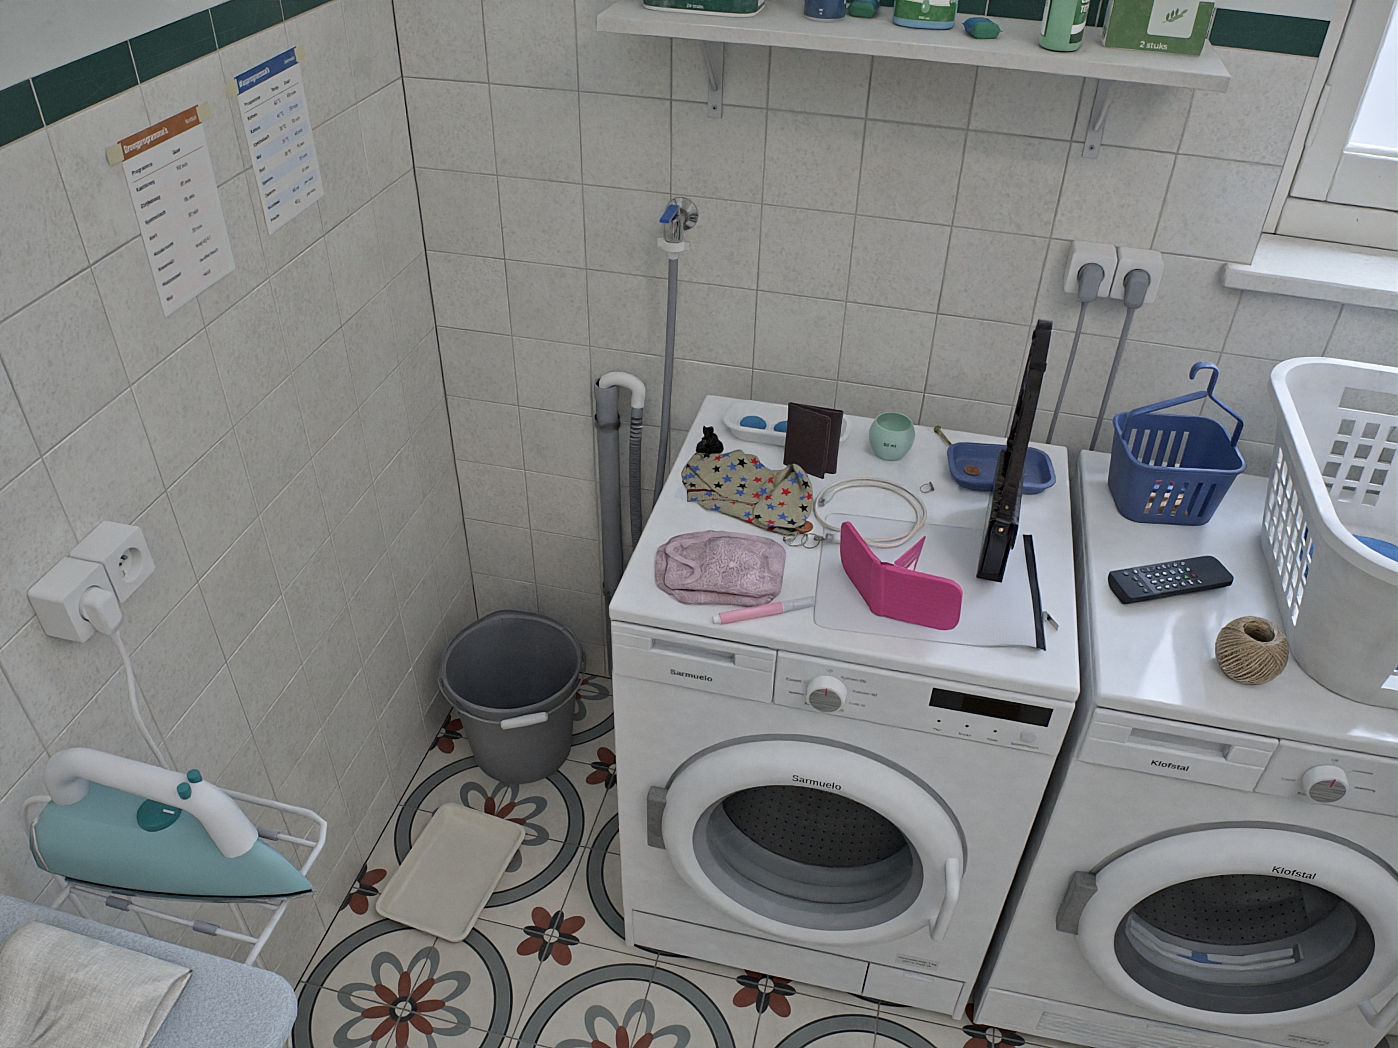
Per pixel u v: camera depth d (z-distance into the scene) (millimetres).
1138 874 1413
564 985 1864
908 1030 1814
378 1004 1824
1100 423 1720
